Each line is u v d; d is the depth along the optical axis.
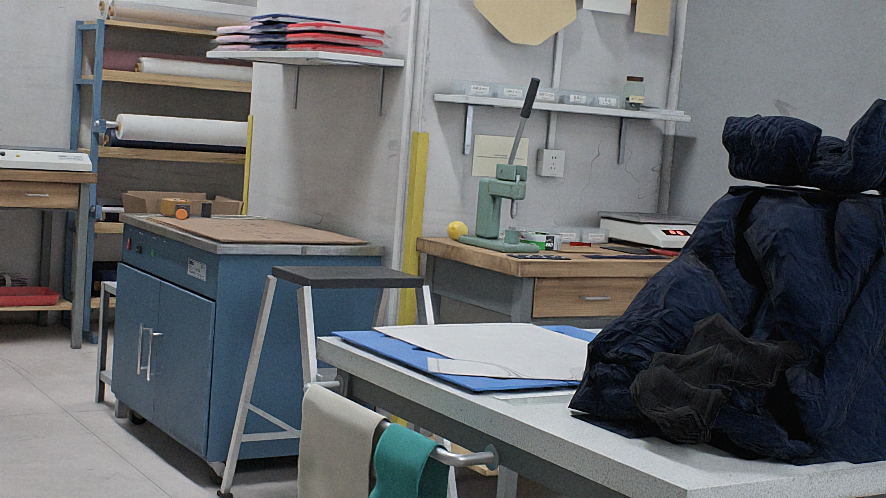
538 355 2.007
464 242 3.841
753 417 1.487
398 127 4.070
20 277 6.070
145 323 4.292
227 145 6.317
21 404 4.754
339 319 4.045
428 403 1.811
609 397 1.622
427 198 4.010
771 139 1.659
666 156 4.489
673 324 1.592
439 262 3.927
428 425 1.882
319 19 4.254
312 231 4.278
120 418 4.663
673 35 4.460
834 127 3.867
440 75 3.979
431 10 3.933
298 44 4.042
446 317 4.103
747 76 4.170
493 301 3.680
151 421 4.275
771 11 4.085
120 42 6.432
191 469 4.093
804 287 1.547
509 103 3.905
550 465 1.634
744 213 1.683
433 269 3.947
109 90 6.432
